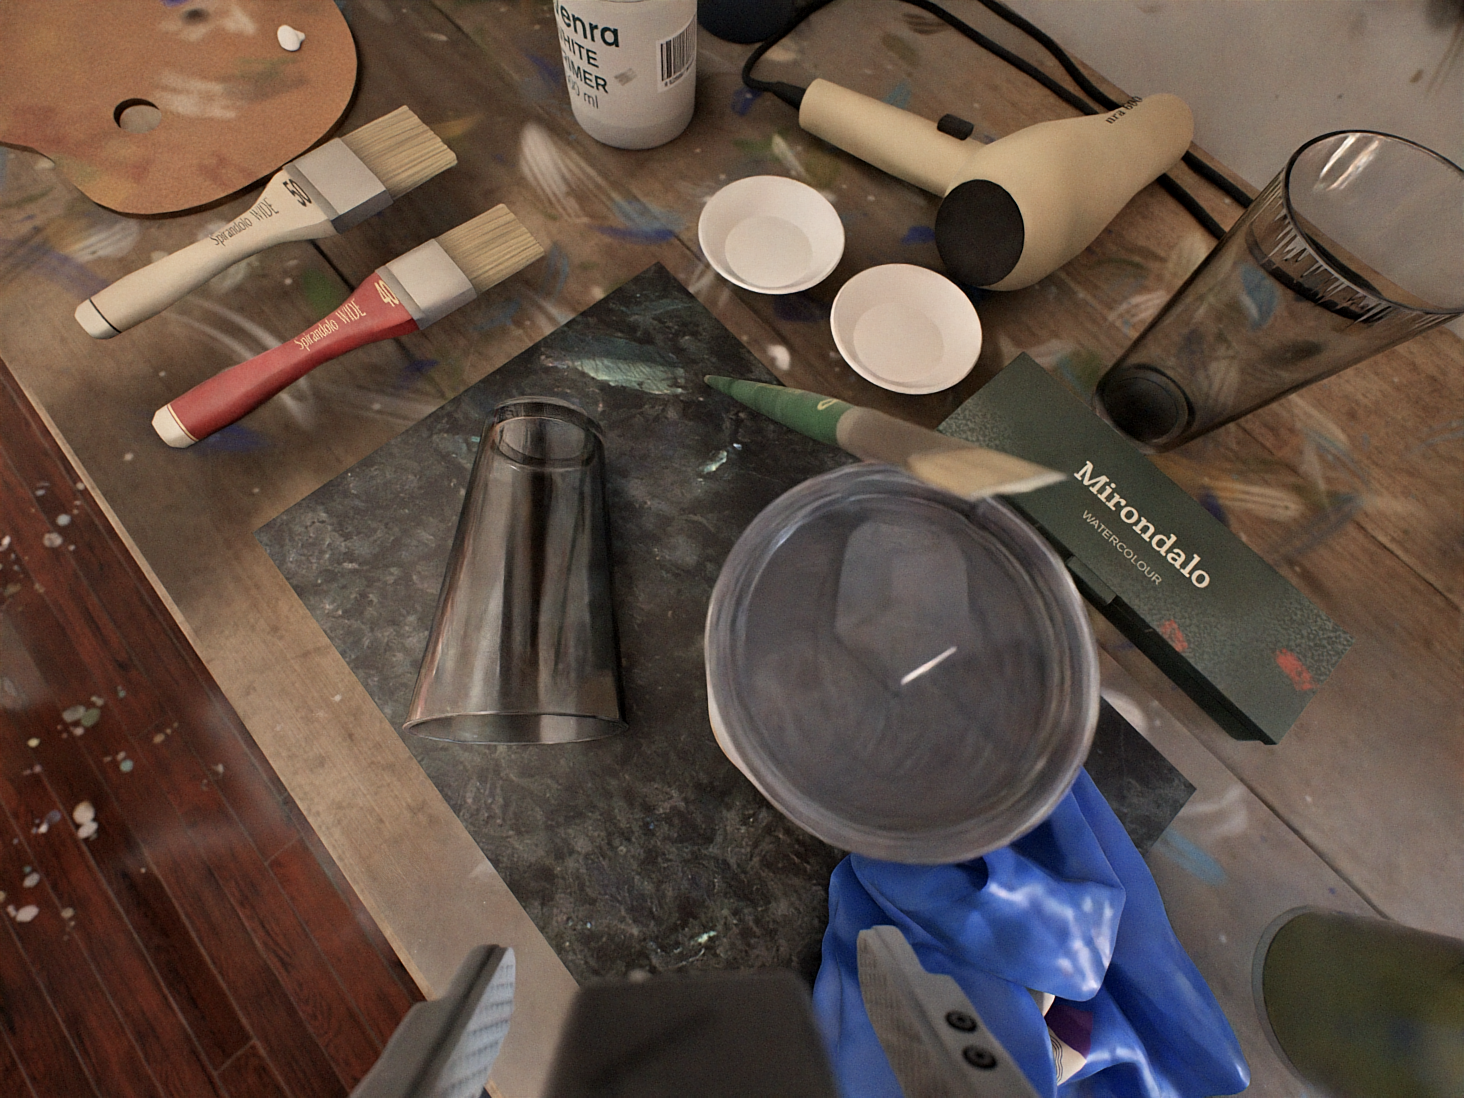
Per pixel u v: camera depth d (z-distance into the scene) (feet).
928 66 1.556
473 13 1.524
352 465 1.144
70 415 1.147
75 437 1.135
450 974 0.913
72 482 4.134
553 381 1.220
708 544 1.135
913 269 1.275
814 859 0.984
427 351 1.231
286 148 1.344
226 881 3.481
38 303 1.215
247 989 3.334
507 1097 0.872
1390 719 1.107
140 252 1.263
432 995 0.904
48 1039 3.222
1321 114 1.394
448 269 1.116
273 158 1.334
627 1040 0.240
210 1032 3.268
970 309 1.252
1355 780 1.071
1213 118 1.541
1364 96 1.328
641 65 1.239
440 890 0.945
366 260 1.288
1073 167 1.114
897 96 1.514
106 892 3.435
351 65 1.428
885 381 1.207
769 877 0.972
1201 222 1.438
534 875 0.956
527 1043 0.892
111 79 1.377
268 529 1.099
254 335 1.218
